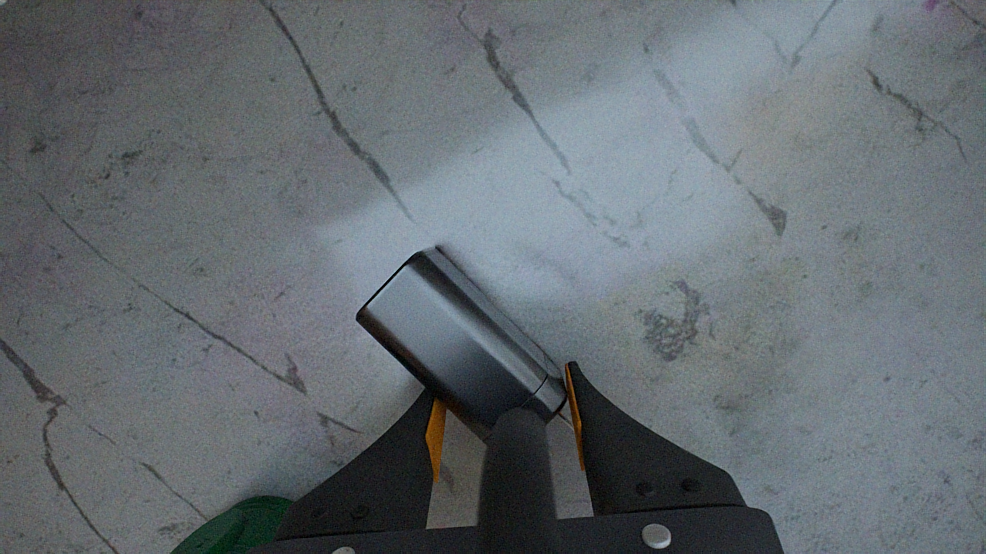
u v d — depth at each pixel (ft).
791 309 0.718
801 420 0.731
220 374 0.764
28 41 0.734
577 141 0.711
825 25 0.683
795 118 0.695
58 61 0.734
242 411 0.768
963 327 0.709
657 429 0.741
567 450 0.750
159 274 0.755
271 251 0.744
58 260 0.760
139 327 0.764
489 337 0.598
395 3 0.706
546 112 0.710
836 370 0.722
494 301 0.736
